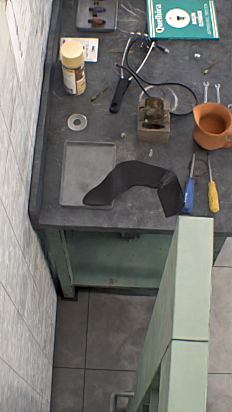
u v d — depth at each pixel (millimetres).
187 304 539
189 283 545
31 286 1856
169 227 1804
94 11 2052
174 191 1836
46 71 1881
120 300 2647
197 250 556
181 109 1941
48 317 2340
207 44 2032
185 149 1892
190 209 1794
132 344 2581
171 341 528
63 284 2454
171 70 1992
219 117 1839
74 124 1918
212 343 2585
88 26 2047
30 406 1900
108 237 2565
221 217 1816
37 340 2035
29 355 1855
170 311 564
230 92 1966
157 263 2528
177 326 532
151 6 2069
